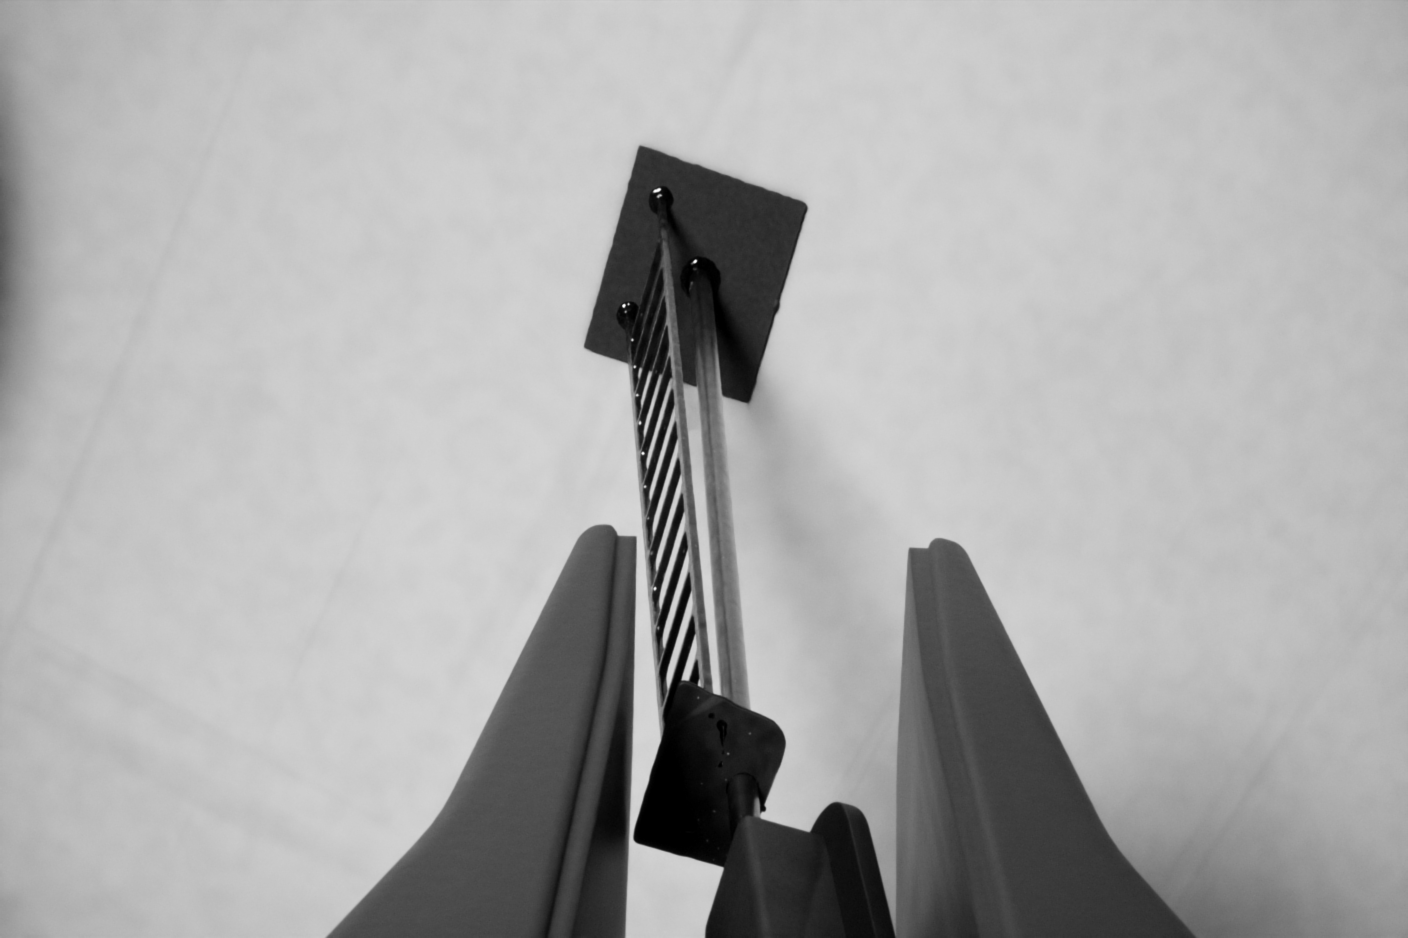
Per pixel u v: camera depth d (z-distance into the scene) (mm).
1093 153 204
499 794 125
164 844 220
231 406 208
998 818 125
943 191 205
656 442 180
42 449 209
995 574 215
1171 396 211
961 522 214
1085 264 207
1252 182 205
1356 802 223
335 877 222
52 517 211
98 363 207
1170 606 217
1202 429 212
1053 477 213
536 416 209
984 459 212
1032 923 118
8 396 207
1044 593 216
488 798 125
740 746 146
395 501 211
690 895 223
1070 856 123
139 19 198
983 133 203
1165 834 223
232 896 222
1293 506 214
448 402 209
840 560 214
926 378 210
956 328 208
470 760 128
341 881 222
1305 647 218
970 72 202
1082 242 206
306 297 206
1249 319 209
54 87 200
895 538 214
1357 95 203
